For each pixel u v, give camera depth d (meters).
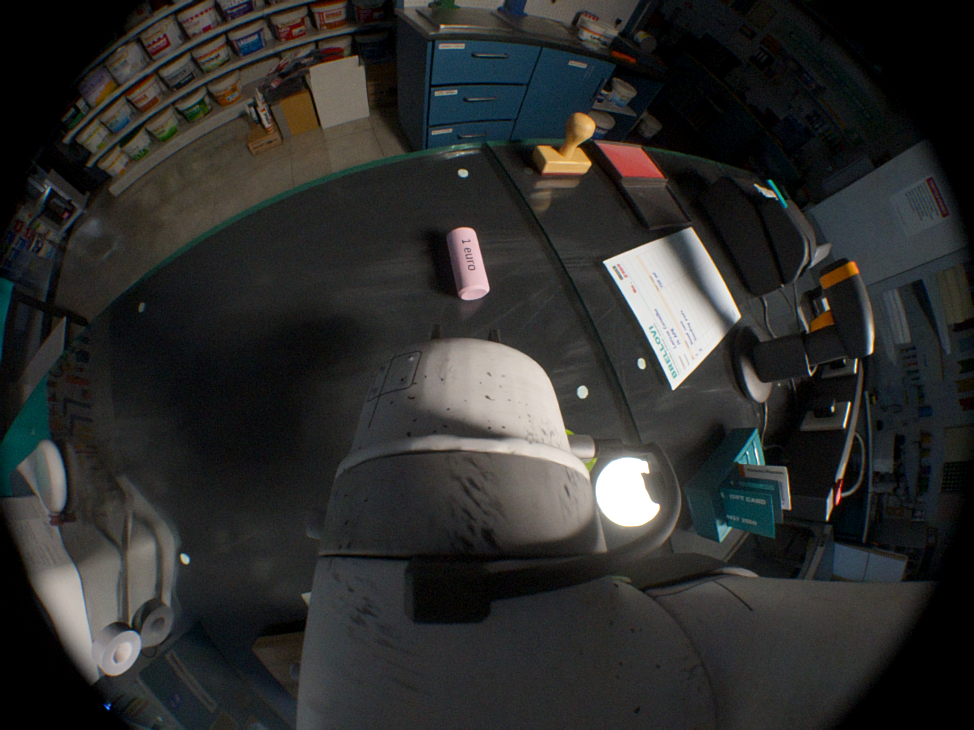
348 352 0.201
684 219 0.297
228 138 1.183
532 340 0.231
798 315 0.382
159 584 0.113
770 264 0.256
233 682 0.106
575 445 0.094
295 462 0.178
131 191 0.916
